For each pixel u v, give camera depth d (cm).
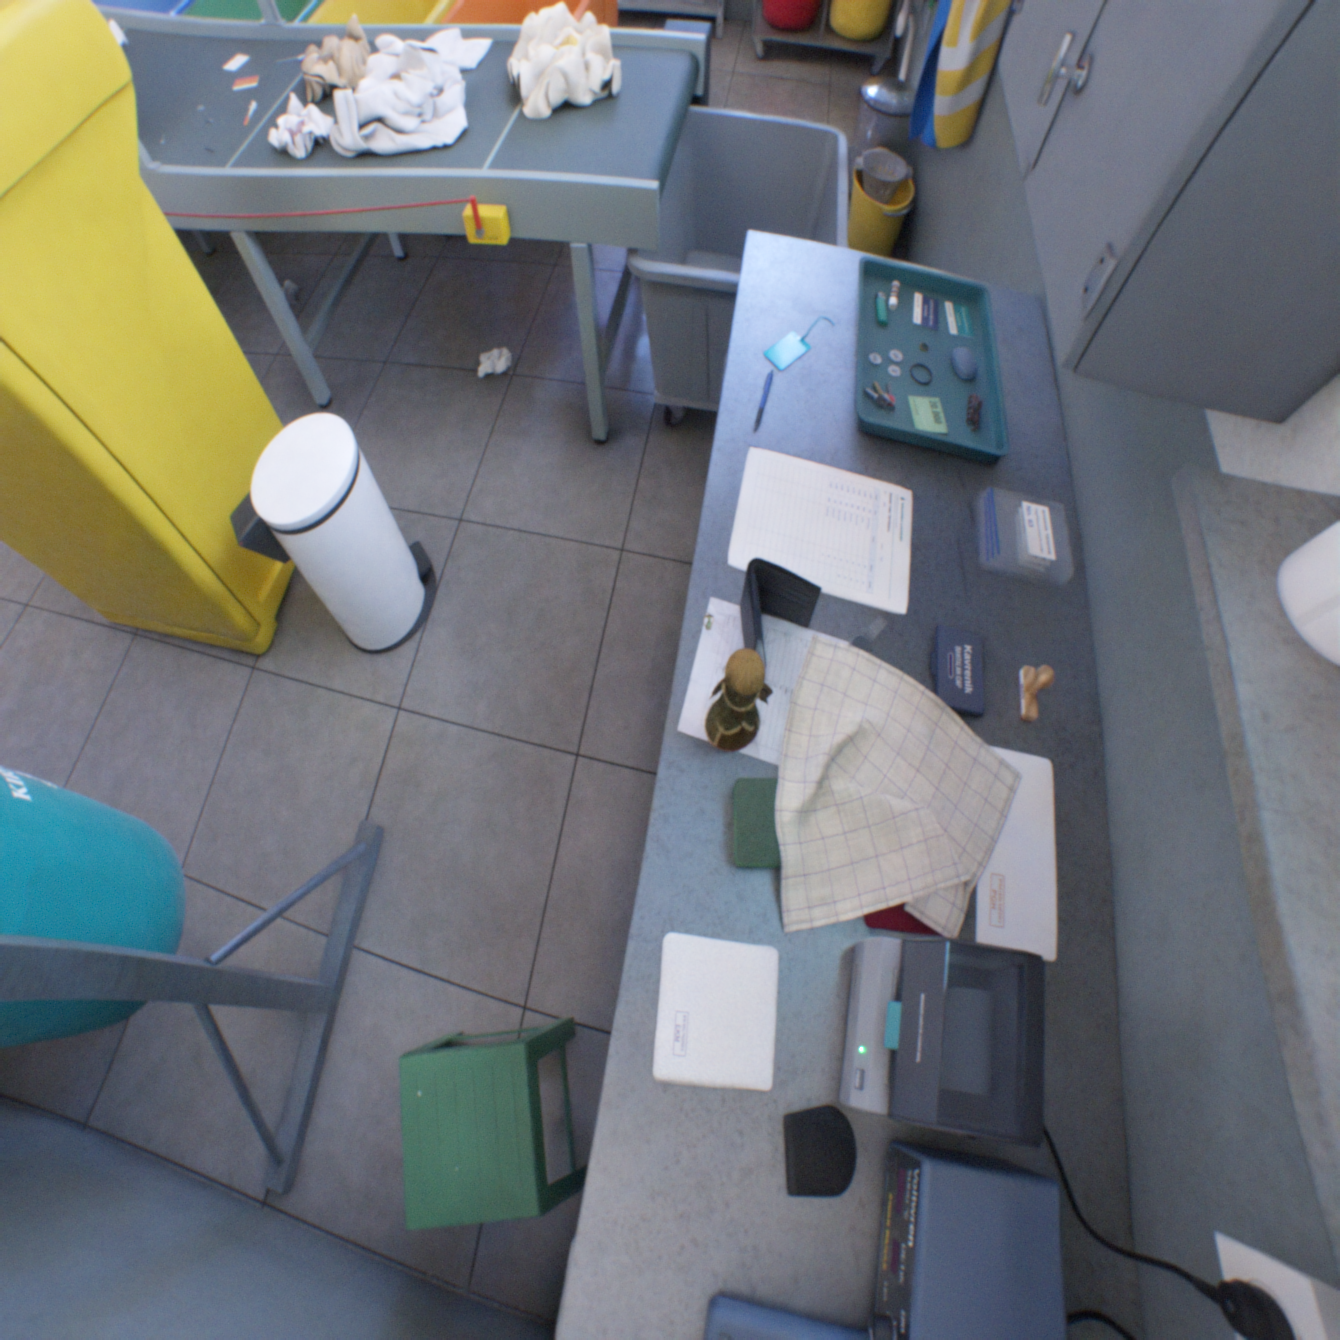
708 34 189.6
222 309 269.1
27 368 110.5
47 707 194.3
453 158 162.3
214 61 197.2
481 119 170.2
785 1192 68.7
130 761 186.2
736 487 105.6
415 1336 113.4
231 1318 102.2
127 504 136.9
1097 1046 72.5
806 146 197.7
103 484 130.6
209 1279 110.0
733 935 80.1
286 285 267.9
